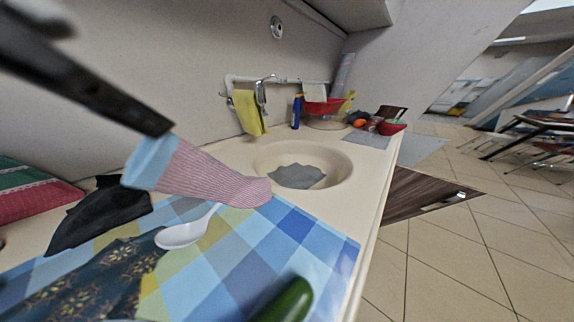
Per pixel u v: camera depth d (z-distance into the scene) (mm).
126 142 349
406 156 981
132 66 287
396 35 674
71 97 70
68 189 295
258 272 191
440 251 850
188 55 342
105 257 192
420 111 807
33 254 210
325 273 190
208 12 325
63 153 286
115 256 196
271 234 240
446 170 1664
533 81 2559
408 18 621
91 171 332
